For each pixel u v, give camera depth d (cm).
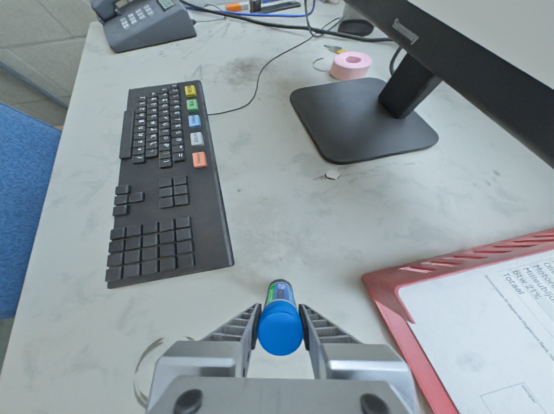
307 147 25.5
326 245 19.5
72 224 21.6
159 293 18.0
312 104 27.7
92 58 37.8
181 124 25.8
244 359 7.0
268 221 20.9
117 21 39.1
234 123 28.1
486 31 11.5
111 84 33.6
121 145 24.3
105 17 39.5
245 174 23.9
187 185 21.9
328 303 17.2
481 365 14.5
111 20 40.0
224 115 28.9
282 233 20.3
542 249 12.9
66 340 16.6
